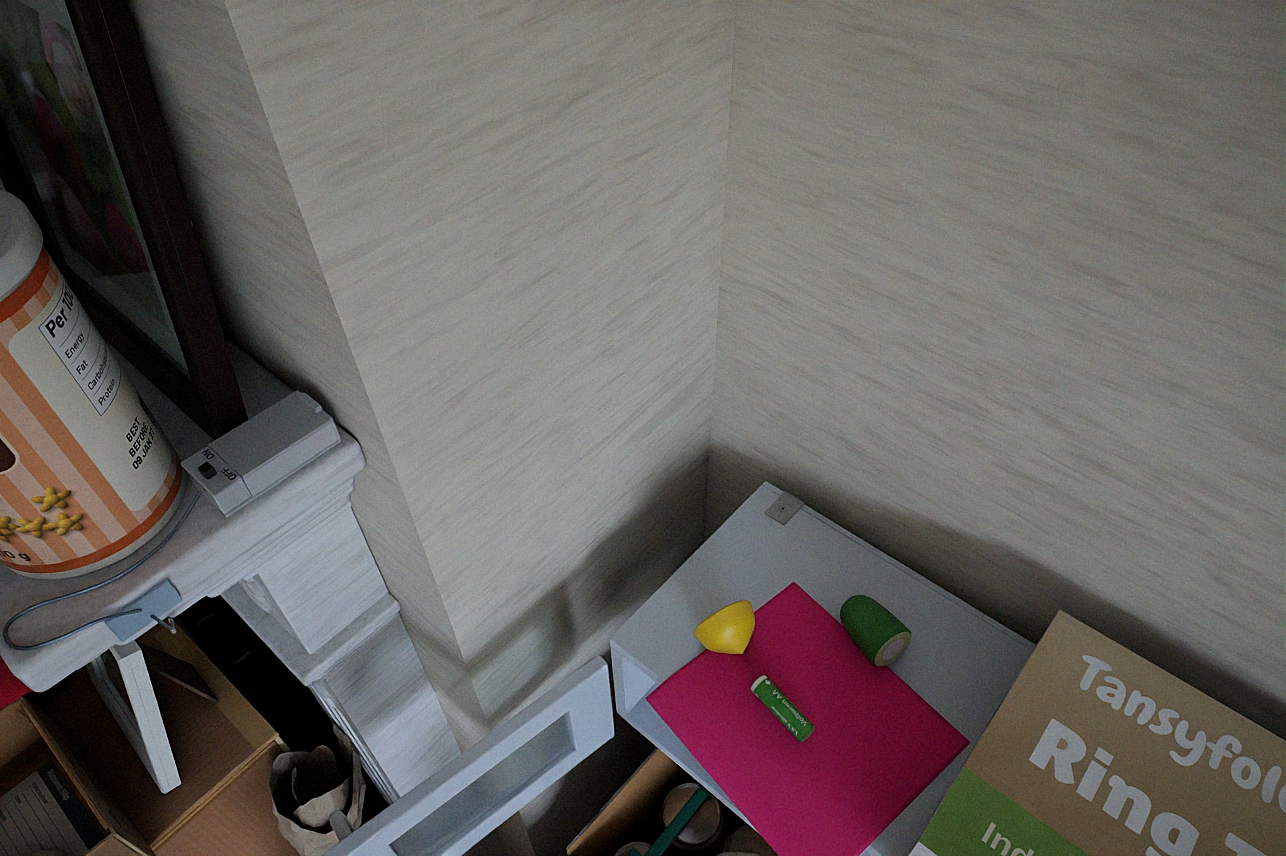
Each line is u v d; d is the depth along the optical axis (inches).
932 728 22.38
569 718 24.50
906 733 22.30
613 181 19.27
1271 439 17.02
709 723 22.57
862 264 21.45
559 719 32.51
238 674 57.23
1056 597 23.54
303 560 22.48
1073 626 21.34
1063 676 20.41
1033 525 22.60
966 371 21.17
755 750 22.01
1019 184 17.51
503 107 15.73
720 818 30.51
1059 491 21.36
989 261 18.99
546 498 23.77
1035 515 22.35
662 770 30.30
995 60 16.42
